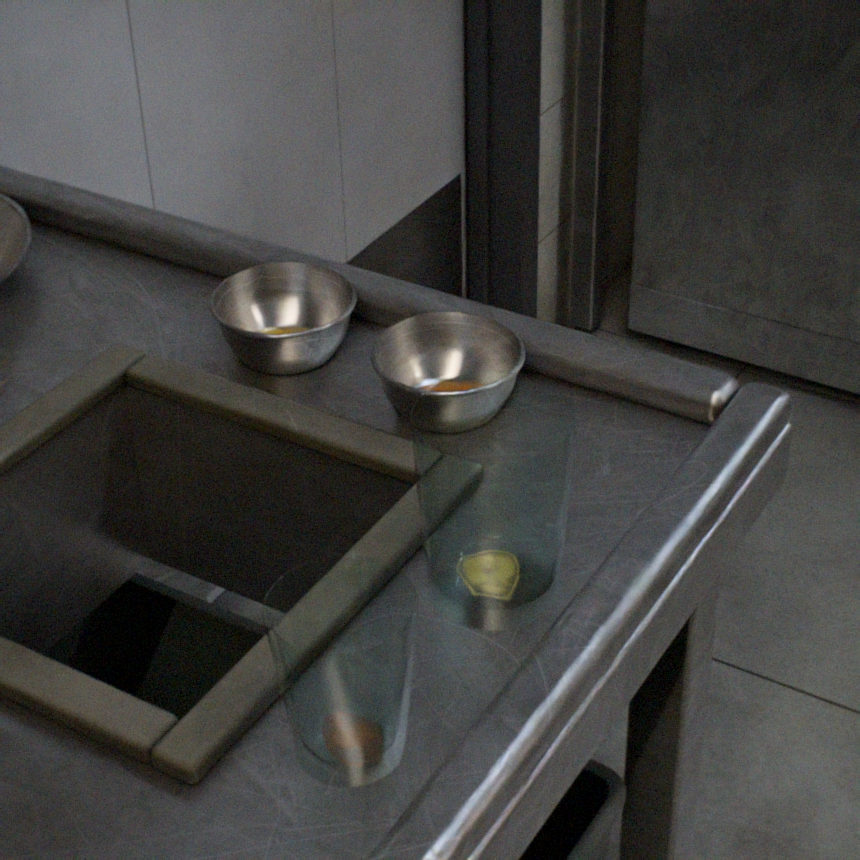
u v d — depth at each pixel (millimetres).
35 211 1086
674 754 994
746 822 1762
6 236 1059
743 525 859
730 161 2276
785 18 2127
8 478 874
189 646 1151
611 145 2522
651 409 903
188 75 1713
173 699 1192
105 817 674
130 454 962
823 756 1837
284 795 682
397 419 901
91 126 1606
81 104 1584
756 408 863
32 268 1046
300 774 691
